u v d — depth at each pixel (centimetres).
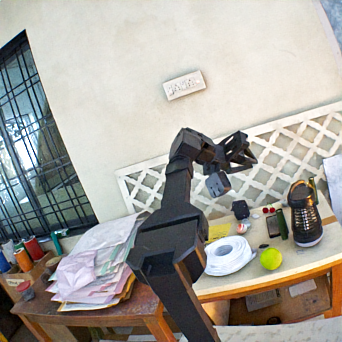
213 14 125.3
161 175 152.4
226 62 131.4
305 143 129.9
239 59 129.7
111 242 114.3
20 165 195.7
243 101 135.4
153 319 92.4
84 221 195.5
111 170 160.2
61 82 150.4
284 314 108.1
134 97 145.3
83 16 136.7
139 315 90.4
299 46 121.5
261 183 139.2
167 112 144.4
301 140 130.2
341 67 119.4
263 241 102.2
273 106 133.1
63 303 104.4
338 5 111.1
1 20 145.2
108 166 159.8
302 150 136.3
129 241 118.3
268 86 130.8
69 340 176.6
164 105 143.6
